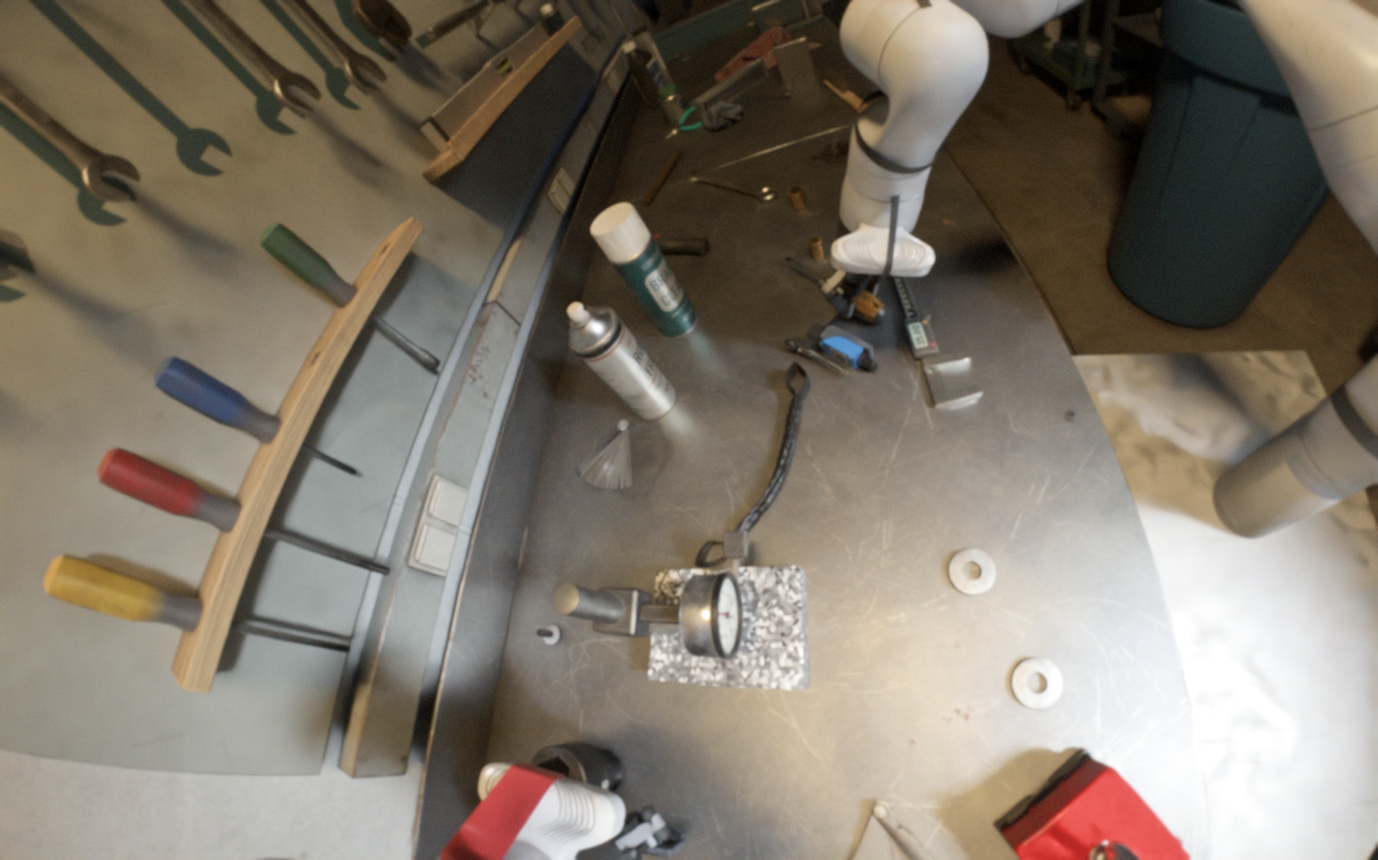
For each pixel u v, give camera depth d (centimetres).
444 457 49.7
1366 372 15.0
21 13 11.3
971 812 24.4
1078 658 26.2
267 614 29.4
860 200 33.7
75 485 18.2
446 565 45.6
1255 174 55.8
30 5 11.7
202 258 28.0
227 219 30.0
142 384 23.3
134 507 21.7
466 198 60.6
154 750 18.4
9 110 12.6
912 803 26.6
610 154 107.1
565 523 57.1
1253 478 28.6
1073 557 30.0
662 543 49.4
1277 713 22.0
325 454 34.3
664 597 41.7
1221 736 24.5
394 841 34.0
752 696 36.8
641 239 52.1
